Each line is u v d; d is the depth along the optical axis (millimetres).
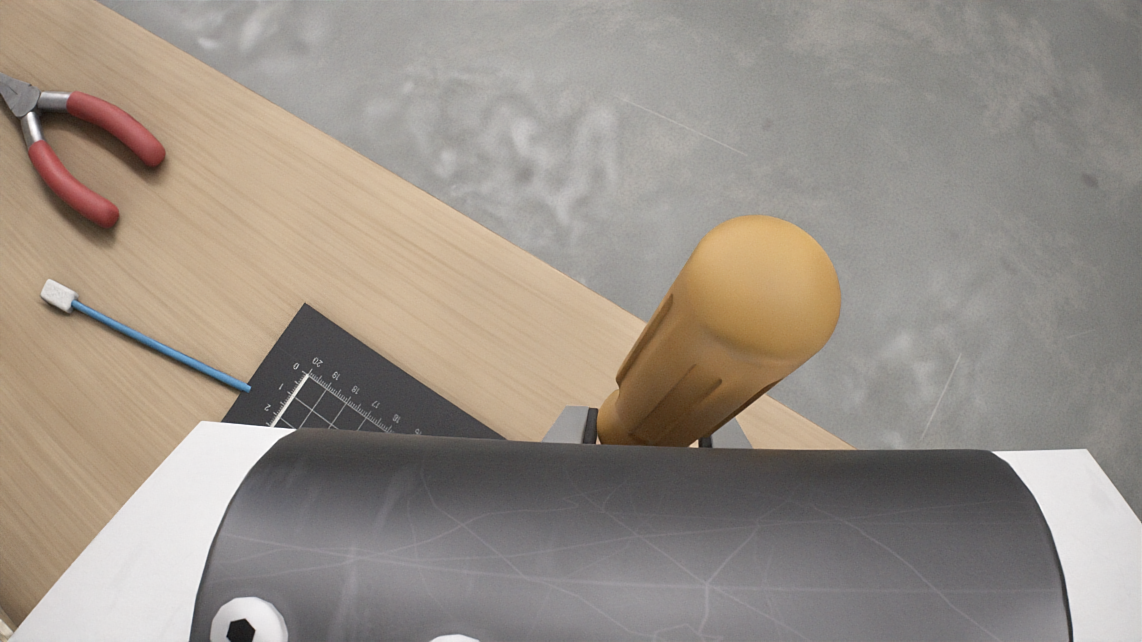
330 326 332
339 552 59
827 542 58
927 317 1195
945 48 1341
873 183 1267
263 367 328
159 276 347
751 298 100
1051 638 50
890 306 1204
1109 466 1103
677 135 1308
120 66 387
